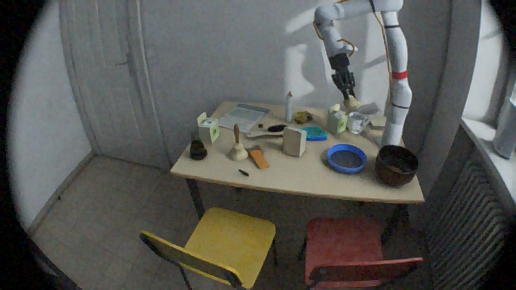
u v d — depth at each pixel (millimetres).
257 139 1192
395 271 610
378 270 600
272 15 1234
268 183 942
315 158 1065
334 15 779
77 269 1124
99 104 1889
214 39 1377
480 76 792
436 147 1239
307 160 1055
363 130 1253
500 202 667
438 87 1216
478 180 797
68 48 1563
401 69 913
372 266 574
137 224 1589
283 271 1338
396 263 556
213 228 1099
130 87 1700
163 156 2006
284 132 1044
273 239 1166
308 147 1133
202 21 1320
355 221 1111
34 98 1309
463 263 731
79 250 1271
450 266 880
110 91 1774
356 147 1074
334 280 686
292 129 1017
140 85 1651
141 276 1226
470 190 849
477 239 683
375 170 984
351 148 1091
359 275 637
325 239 1038
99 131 2099
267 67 1421
